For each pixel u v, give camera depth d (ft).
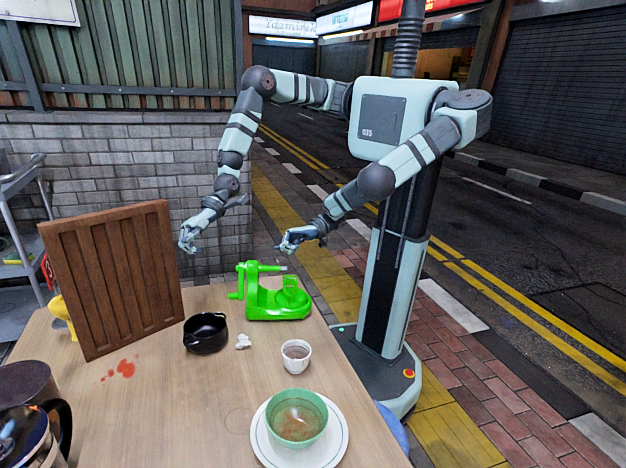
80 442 2.027
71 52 5.826
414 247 4.049
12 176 4.510
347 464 1.986
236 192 2.958
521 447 4.766
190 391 2.378
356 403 2.357
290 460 1.977
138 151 6.550
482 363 6.123
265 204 12.714
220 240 7.959
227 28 6.360
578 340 6.789
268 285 3.588
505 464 4.543
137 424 2.142
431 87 2.824
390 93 3.019
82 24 5.706
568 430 5.029
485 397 5.473
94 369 2.506
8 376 1.922
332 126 31.557
